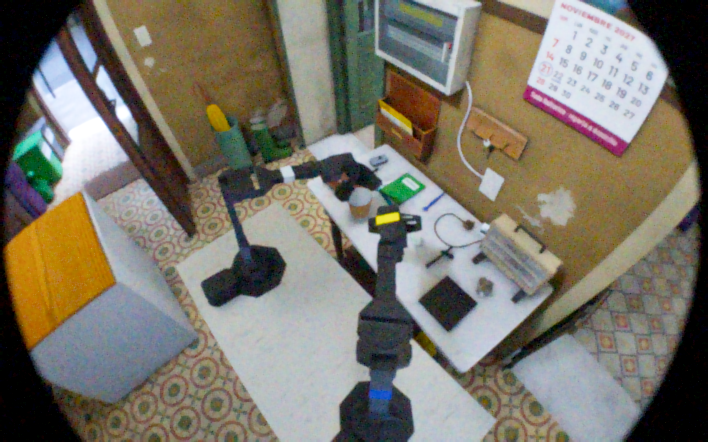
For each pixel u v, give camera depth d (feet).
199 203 8.058
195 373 5.434
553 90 2.397
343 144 9.247
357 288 3.446
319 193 4.500
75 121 11.403
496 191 3.567
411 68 3.446
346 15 6.823
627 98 1.918
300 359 3.007
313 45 7.242
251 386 2.862
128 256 5.089
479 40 2.798
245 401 5.129
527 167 3.058
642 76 1.745
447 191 4.419
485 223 4.042
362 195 4.117
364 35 7.477
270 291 3.475
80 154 9.889
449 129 3.777
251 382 2.885
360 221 4.146
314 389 2.830
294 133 9.522
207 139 8.009
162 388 5.262
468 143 3.618
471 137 3.530
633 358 5.065
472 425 2.563
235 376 5.395
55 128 9.627
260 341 3.132
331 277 3.546
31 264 4.003
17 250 4.181
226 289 3.321
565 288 3.327
